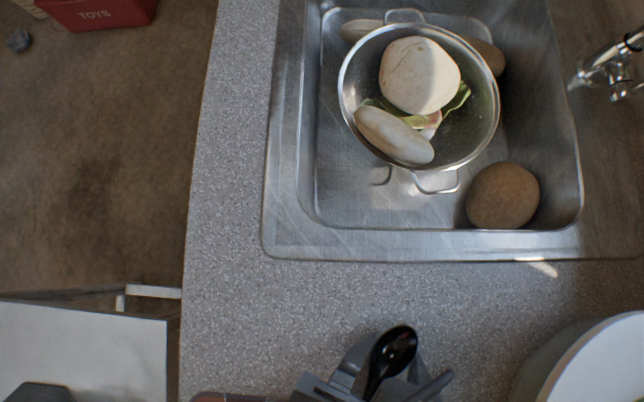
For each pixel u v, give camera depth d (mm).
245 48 445
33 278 1257
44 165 1358
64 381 512
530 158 522
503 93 605
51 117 1406
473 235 393
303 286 384
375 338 372
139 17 1422
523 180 497
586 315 374
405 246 391
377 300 381
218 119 424
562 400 244
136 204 1323
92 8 1322
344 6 650
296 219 397
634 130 424
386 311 378
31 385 502
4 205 1321
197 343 370
